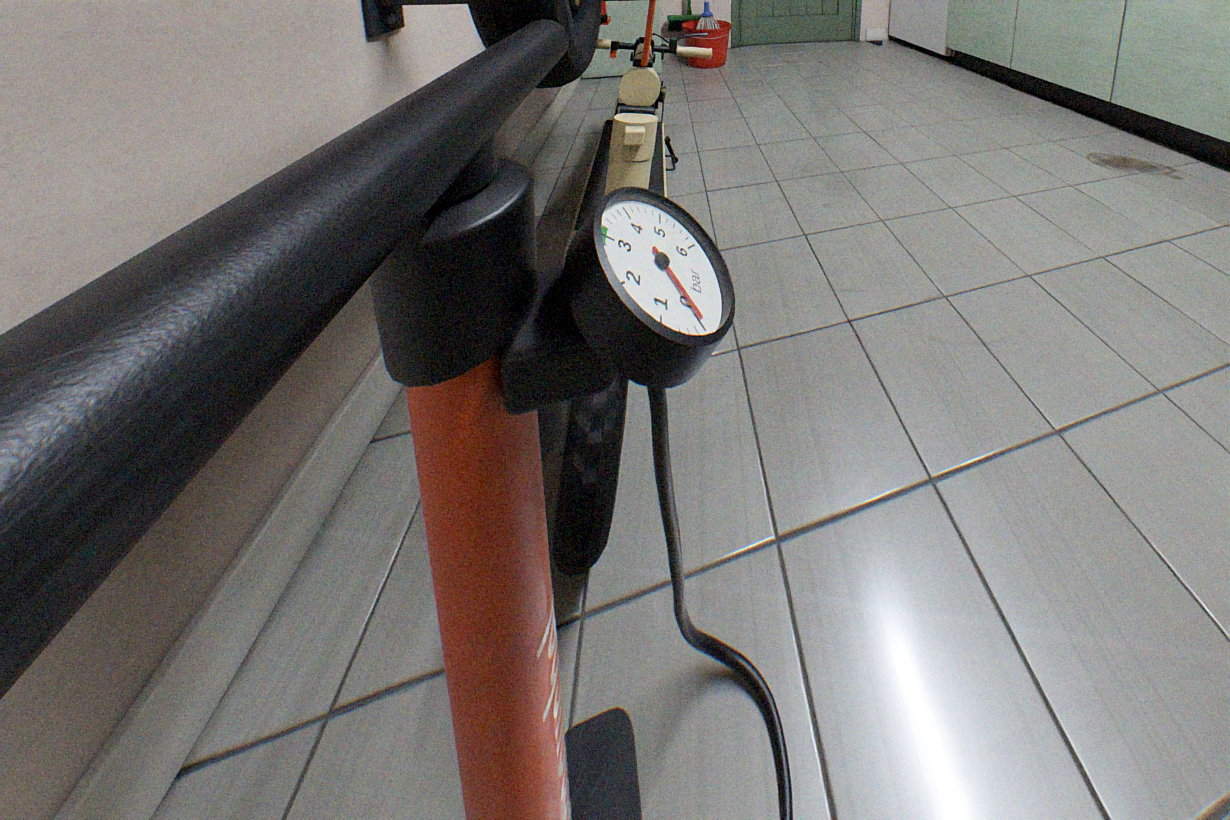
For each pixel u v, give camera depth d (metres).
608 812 0.274
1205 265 0.774
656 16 1.874
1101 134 1.329
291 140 0.402
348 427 0.451
